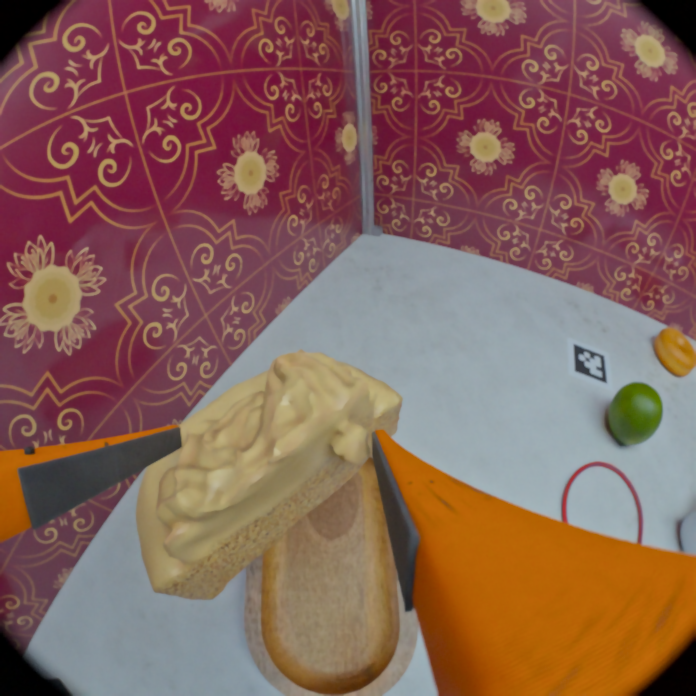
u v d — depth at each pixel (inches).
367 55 13.25
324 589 7.36
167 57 5.46
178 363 11.38
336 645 6.03
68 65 3.01
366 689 4.50
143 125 6.27
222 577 3.29
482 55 10.64
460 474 10.18
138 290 8.68
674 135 7.11
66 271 6.01
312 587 7.41
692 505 6.49
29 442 5.57
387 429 4.96
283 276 16.29
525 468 9.96
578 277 17.28
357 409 3.92
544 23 7.26
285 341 15.55
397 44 12.13
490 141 14.50
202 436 3.95
